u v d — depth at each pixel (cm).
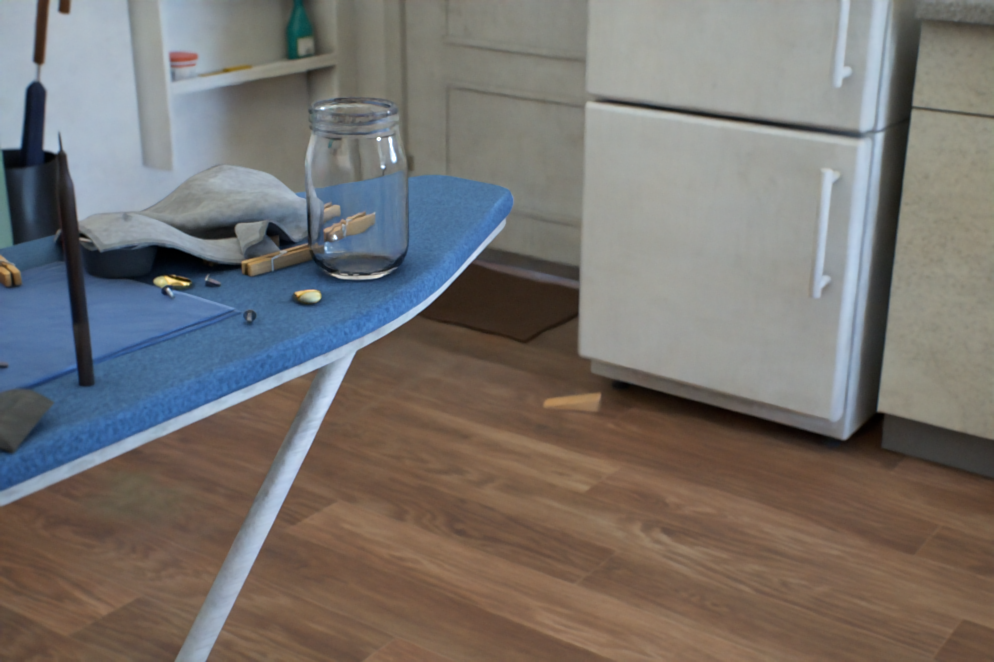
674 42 268.3
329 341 98.8
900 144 268.2
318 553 241.2
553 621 222.0
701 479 269.9
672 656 213.5
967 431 266.5
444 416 296.0
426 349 332.6
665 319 287.5
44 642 215.4
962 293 259.3
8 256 112.4
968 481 271.2
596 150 285.4
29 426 80.6
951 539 249.5
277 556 240.1
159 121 339.7
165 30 331.0
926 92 252.5
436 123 394.1
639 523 252.8
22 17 312.1
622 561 240.0
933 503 262.3
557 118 370.1
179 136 355.8
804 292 267.6
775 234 267.6
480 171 390.0
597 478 269.5
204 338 95.9
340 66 399.4
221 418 293.6
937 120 252.8
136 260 106.5
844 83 251.3
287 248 115.6
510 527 250.7
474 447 281.8
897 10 251.5
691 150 272.8
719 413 299.6
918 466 277.0
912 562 241.6
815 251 257.1
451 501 259.8
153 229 106.9
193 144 360.2
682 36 267.0
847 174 255.8
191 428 288.8
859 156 253.8
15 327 96.8
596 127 283.8
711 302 280.0
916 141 256.1
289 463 120.8
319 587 230.7
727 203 271.6
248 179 121.4
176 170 342.7
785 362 274.3
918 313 265.3
